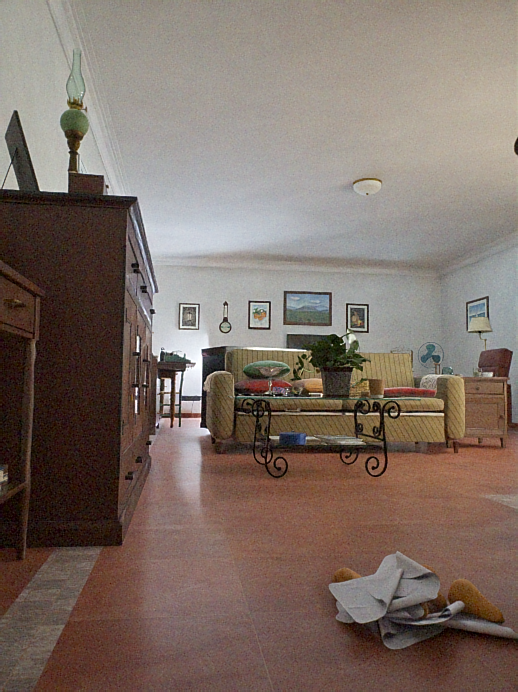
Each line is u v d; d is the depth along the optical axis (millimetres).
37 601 1266
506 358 6827
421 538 1847
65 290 1768
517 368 7448
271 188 5864
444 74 3707
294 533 1890
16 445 1715
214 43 3406
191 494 2554
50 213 1779
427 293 9668
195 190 5953
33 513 1708
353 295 9488
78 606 1241
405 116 4283
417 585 1182
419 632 1129
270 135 4635
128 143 4823
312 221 7002
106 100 4102
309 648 1054
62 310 1762
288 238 7809
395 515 2181
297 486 2799
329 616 1204
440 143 4744
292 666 985
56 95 3171
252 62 3599
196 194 6076
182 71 3712
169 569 1500
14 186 2430
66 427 1739
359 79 3780
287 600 1292
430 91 3920
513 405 7519
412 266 9476
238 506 2309
